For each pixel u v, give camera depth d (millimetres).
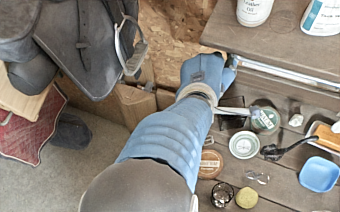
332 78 658
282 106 1066
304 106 1051
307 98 1024
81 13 637
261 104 1082
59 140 2038
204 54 767
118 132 2117
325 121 1029
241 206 1022
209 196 1060
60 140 2034
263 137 1060
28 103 687
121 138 2105
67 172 2139
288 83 1001
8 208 2179
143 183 252
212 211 1049
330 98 978
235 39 705
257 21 681
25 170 2208
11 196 2192
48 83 664
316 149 1019
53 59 625
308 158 1018
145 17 1034
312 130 1027
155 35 1097
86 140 1998
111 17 712
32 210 2139
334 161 1001
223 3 728
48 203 2124
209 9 888
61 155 2172
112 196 251
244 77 1065
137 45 850
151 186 251
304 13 654
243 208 1030
